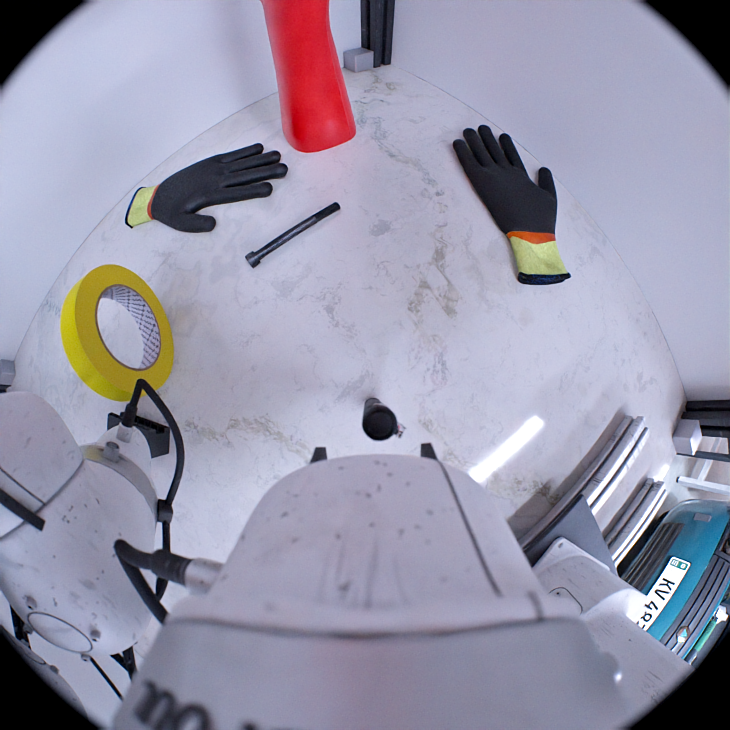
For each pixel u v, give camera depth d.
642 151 0.125
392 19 0.196
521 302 0.233
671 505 0.891
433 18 0.165
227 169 0.242
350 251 0.240
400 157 0.256
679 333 0.200
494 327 0.230
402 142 0.260
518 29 0.116
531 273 0.222
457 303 0.233
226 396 0.225
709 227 0.100
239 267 0.240
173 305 0.236
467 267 0.238
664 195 0.134
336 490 0.053
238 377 0.227
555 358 0.226
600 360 0.226
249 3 0.114
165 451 0.212
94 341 0.127
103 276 0.143
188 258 0.243
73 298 0.113
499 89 0.212
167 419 0.137
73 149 0.137
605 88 0.107
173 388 0.226
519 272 0.228
